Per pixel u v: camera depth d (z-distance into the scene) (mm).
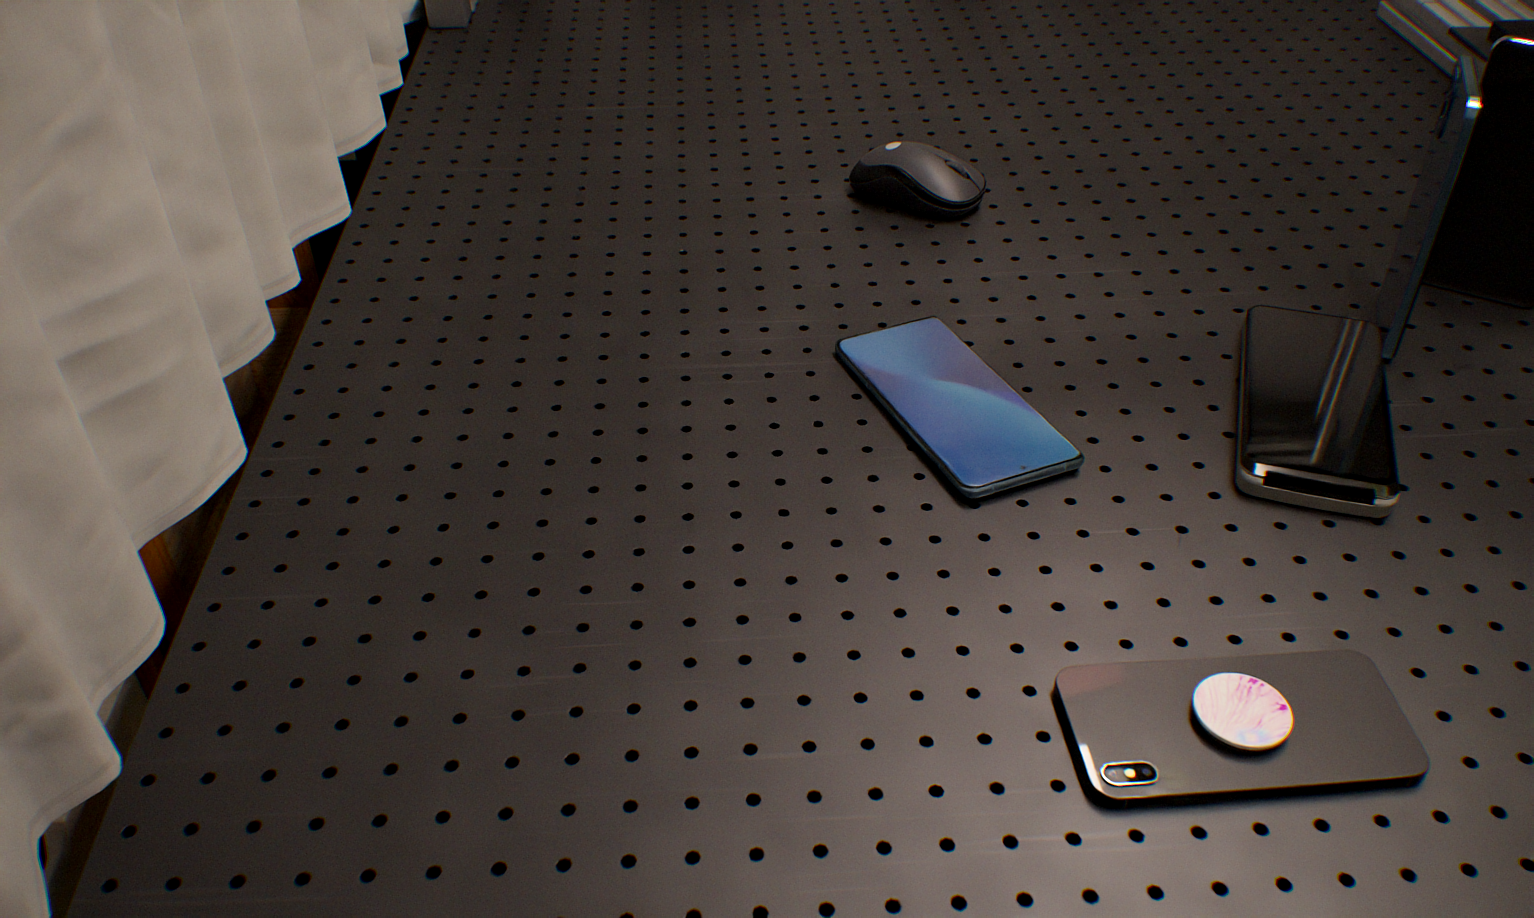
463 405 729
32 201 526
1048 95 1068
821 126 1025
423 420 718
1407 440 696
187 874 490
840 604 600
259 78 807
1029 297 820
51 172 530
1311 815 507
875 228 891
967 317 799
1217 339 776
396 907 478
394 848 499
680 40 1174
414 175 960
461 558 628
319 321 800
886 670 568
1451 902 475
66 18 520
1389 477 645
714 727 543
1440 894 477
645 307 812
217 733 544
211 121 738
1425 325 786
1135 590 607
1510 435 699
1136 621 591
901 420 702
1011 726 543
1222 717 528
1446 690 557
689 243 877
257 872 490
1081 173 954
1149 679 553
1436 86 1080
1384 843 496
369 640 591
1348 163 963
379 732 543
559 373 754
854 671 567
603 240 881
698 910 476
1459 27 1065
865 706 552
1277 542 633
